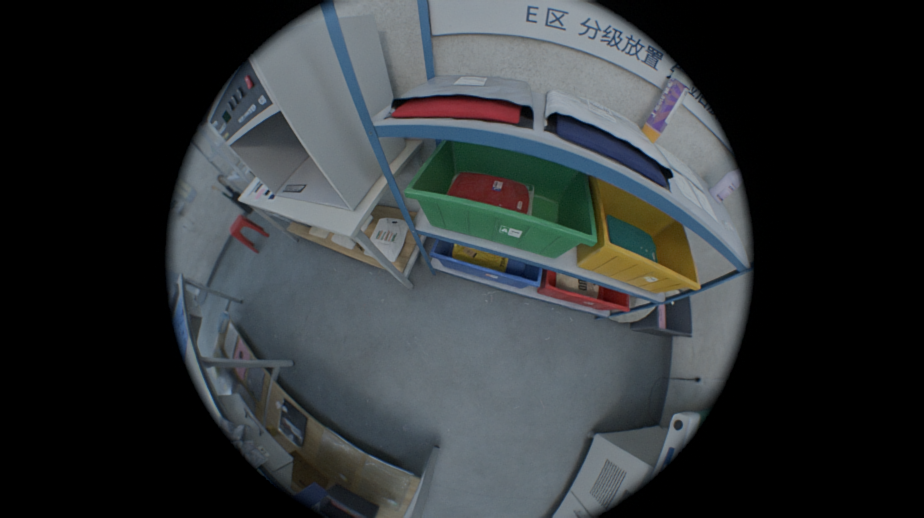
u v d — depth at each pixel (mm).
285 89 163
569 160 267
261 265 1383
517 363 1014
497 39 278
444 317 1162
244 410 282
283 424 584
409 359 1046
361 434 788
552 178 669
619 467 325
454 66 393
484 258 1070
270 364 742
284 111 192
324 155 350
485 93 277
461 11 204
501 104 281
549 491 527
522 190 690
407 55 367
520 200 678
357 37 210
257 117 193
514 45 283
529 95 297
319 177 636
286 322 1125
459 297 1218
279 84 144
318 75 207
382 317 1166
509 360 1026
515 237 589
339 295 1236
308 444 562
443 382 980
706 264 540
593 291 997
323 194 577
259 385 682
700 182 257
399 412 885
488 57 341
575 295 805
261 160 484
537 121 280
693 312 707
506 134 270
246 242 1274
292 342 1054
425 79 454
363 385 956
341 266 1344
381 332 1121
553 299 1027
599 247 467
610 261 487
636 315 832
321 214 559
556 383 932
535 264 673
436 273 1297
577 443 702
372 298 1226
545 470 633
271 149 511
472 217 561
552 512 401
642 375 840
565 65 286
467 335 1108
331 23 90
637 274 485
